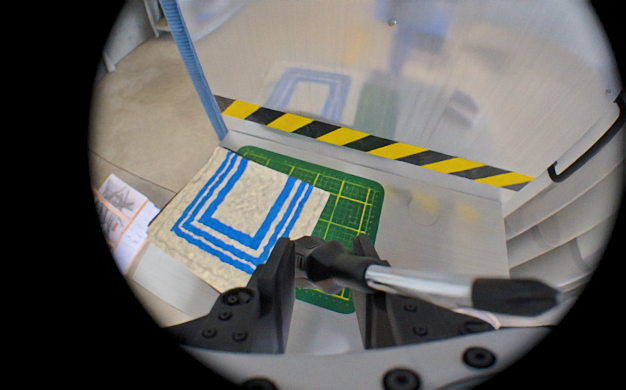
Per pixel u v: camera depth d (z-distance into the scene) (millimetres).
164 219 338
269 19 283
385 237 382
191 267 301
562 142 308
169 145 1497
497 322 291
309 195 393
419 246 378
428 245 380
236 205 368
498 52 247
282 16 277
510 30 226
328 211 396
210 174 396
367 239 104
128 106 1673
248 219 356
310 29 282
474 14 225
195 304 286
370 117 366
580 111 266
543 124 296
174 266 312
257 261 320
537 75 252
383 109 348
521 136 321
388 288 56
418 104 326
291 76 343
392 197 430
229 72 366
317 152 472
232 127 480
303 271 102
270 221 359
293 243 104
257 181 399
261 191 388
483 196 447
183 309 278
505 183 403
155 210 1132
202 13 295
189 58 427
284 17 277
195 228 335
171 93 1814
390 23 253
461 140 356
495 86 277
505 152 351
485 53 252
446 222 409
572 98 258
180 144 1514
